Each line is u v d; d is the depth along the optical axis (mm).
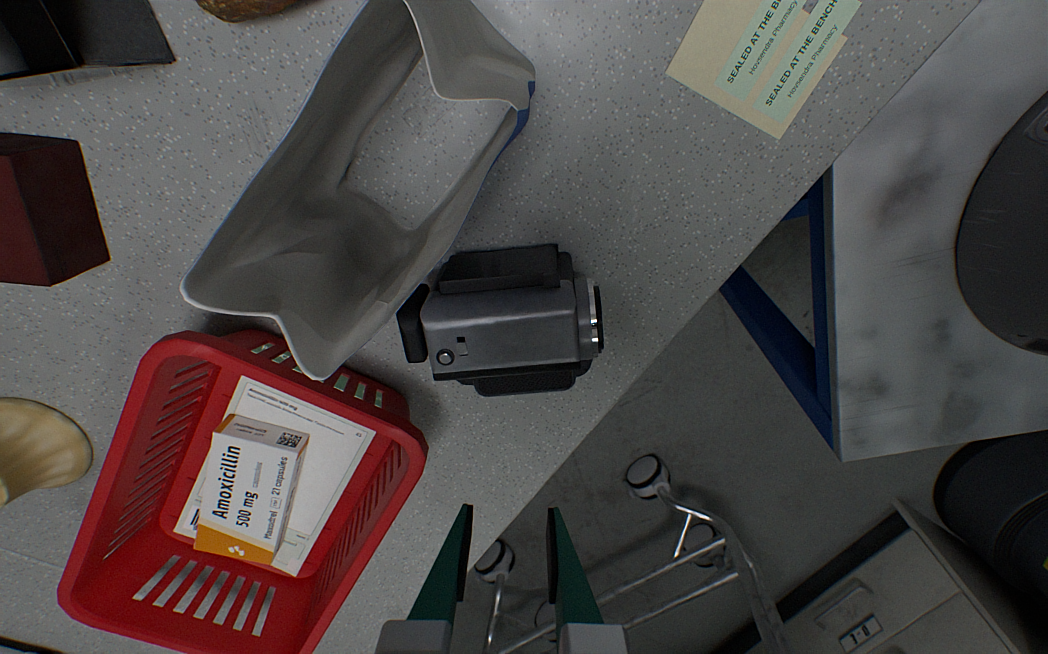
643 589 1867
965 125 424
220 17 321
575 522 1744
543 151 382
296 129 200
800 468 1653
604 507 1718
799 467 1651
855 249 463
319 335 247
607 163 386
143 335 441
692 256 415
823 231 477
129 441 393
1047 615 1671
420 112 372
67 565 439
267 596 563
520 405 471
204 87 367
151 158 386
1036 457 1486
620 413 1571
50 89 369
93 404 468
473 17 320
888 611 1525
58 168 368
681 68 360
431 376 458
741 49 356
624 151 383
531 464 497
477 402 469
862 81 366
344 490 506
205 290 223
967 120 423
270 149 382
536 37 354
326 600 470
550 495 1697
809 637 1667
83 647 588
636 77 363
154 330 440
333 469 493
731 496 1699
